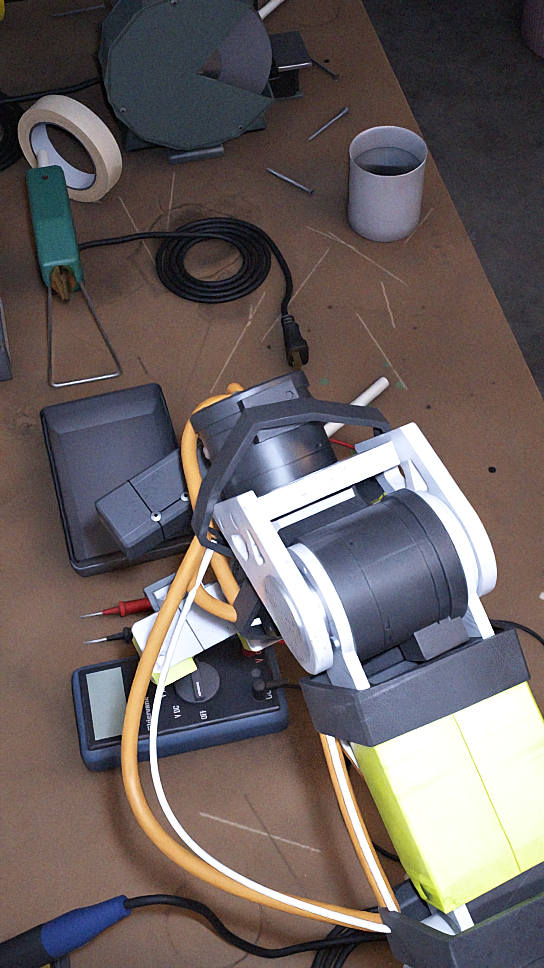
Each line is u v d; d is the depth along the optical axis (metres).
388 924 0.469
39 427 1.084
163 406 1.066
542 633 0.950
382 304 1.162
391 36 2.916
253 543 0.474
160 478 0.602
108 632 0.960
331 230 1.224
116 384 1.111
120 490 0.599
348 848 0.854
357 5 1.451
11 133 1.317
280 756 0.895
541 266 2.449
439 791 0.450
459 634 0.466
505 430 1.069
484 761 0.456
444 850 0.448
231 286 1.174
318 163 1.285
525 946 0.442
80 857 0.855
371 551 0.450
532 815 0.457
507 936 0.440
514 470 1.043
